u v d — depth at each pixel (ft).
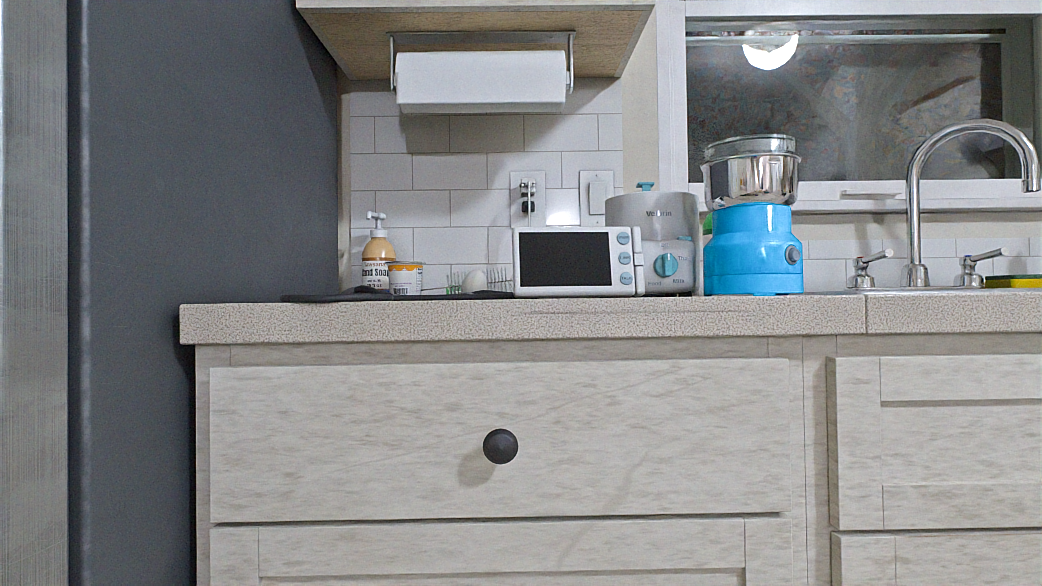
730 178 2.064
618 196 2.487
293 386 1.928
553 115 3.949
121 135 1.693
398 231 3.925
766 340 2.015
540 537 1.929
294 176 3.027
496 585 1.951
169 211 1.924
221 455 1.922
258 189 2.597
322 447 1.926
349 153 3.956
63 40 1.479
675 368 1.942
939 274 3.960
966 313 1.924
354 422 1.928
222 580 1.915
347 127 3.959
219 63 2.267
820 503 2.008
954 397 1.956
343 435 1.927
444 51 3.248
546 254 2.191
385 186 3.929
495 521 1.952
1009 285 3.529
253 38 2.569
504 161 3.940
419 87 3.149
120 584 1.662
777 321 1.917
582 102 3.952
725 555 1.935
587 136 3.949
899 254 3.960
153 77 1.849
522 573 1.952
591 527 1.932
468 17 3.099
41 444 1.393
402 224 3.926
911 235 3.623
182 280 1.994
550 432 1.934
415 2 2.977
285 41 2.932
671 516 1.975
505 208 3.935
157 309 1.852
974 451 1.980
